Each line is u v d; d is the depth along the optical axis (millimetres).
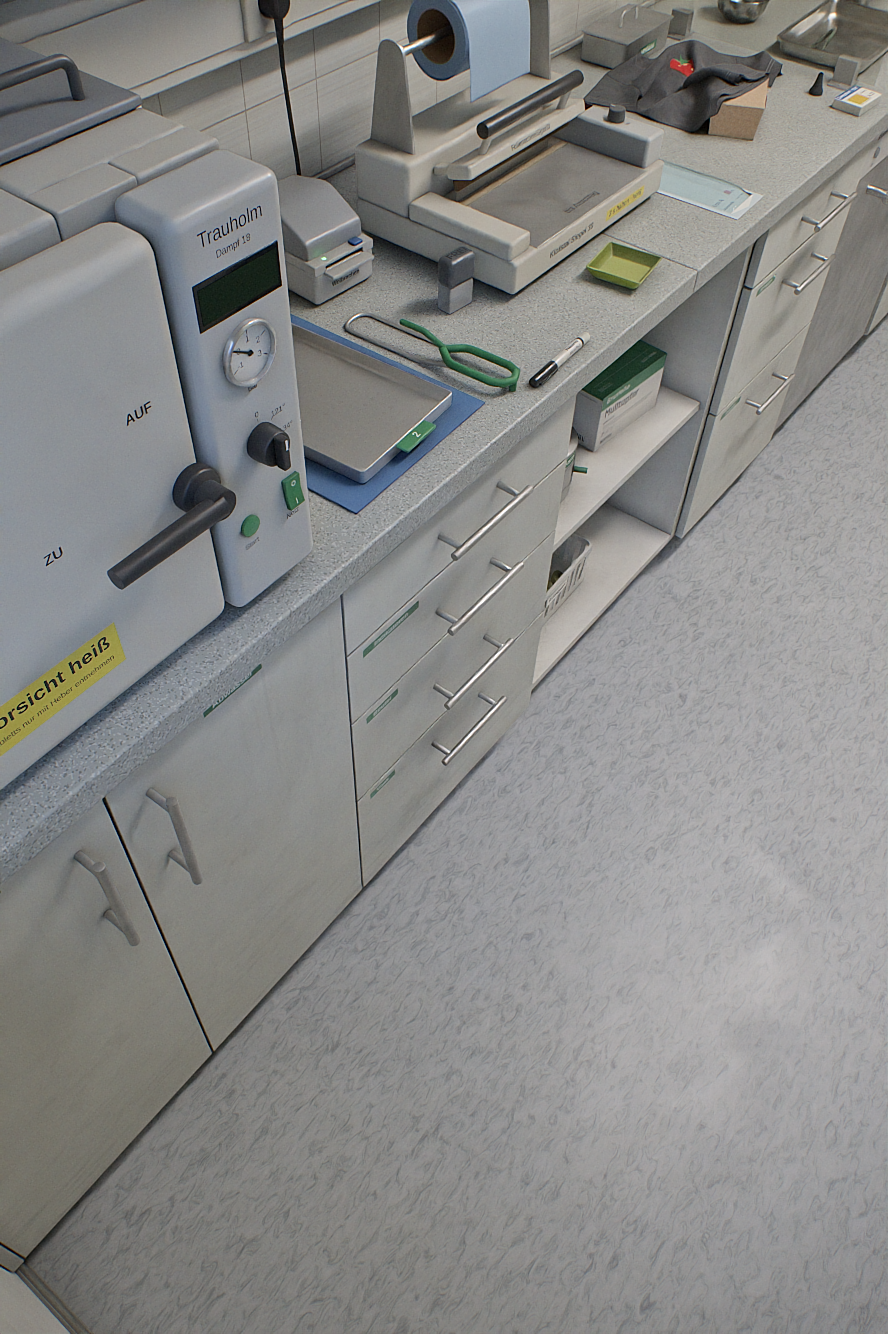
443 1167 1565
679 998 1744
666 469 2188
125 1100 1389
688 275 1511
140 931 1190
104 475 792
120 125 809
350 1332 1427
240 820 1255
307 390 1297
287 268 1415
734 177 1712
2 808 908
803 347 2376
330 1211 1522
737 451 2327
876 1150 1600
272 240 810
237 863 1307
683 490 2200
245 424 894
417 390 1305
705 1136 1605
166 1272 1466
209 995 1442
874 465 2659
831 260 2006
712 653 2236
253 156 1527
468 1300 1456
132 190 750
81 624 855
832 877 1899
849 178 1980
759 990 1758
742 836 1948
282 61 1374
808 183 1730
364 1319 1438
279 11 1321
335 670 1261
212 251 765
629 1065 1671
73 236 717
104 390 750
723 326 1895
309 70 1532
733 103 1764
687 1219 1530
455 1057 1670
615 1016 1721
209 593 978
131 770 976
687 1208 1540
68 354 708
